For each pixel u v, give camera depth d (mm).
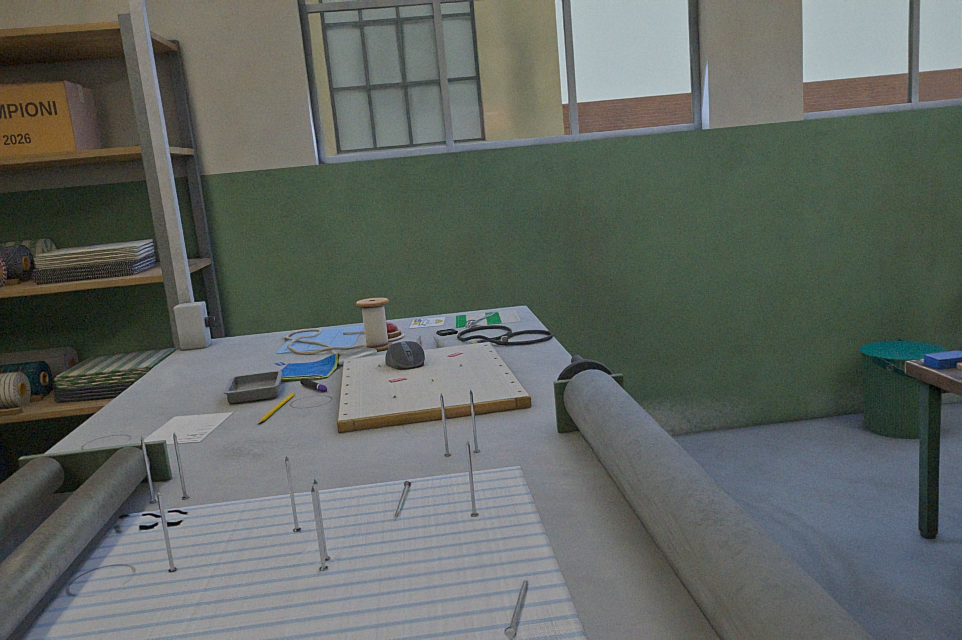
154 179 2581
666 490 718
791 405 3530
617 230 3311
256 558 840
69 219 3097
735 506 667
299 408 1378
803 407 3538
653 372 3441
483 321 1982
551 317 3353
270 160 3128
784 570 556
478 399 1266
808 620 497
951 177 3406
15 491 947
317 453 1143
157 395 1557
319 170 3152
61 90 2646
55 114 2655
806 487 2871
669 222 3325
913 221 3426
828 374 3520
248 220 3162
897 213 3413
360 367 1548
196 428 1314
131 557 869
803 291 3437
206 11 3007
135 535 925
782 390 3513
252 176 3132
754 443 3329
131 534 928
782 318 3451
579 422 1016
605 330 3385
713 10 3183
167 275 2640
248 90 3072
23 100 2633
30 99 2635
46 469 1022
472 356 1553
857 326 3491
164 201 1954
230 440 1239
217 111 3076
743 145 3295
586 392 1035
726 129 3276
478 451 1087
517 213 3258
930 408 2359
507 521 871
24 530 970
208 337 2000
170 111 3060
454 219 3238
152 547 889
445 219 3235
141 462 1039
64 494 1076
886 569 2295
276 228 3178
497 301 3318
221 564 834
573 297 3346
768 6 3201
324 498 980
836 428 3413
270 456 1149
